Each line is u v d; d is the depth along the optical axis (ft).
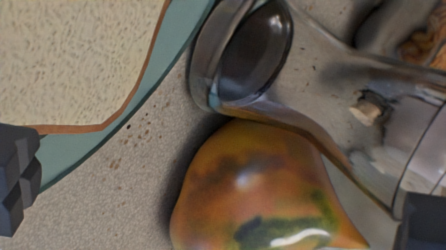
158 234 1.197
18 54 0.616
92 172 0.991
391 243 1.412
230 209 1.089
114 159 1.012
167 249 1.243
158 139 1.065
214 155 1.103
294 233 1.100
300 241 1.109
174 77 1.019
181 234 1.131
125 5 0.685
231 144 1.103
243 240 1.096
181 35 0.886
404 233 0.484
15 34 0.603
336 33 1.305
